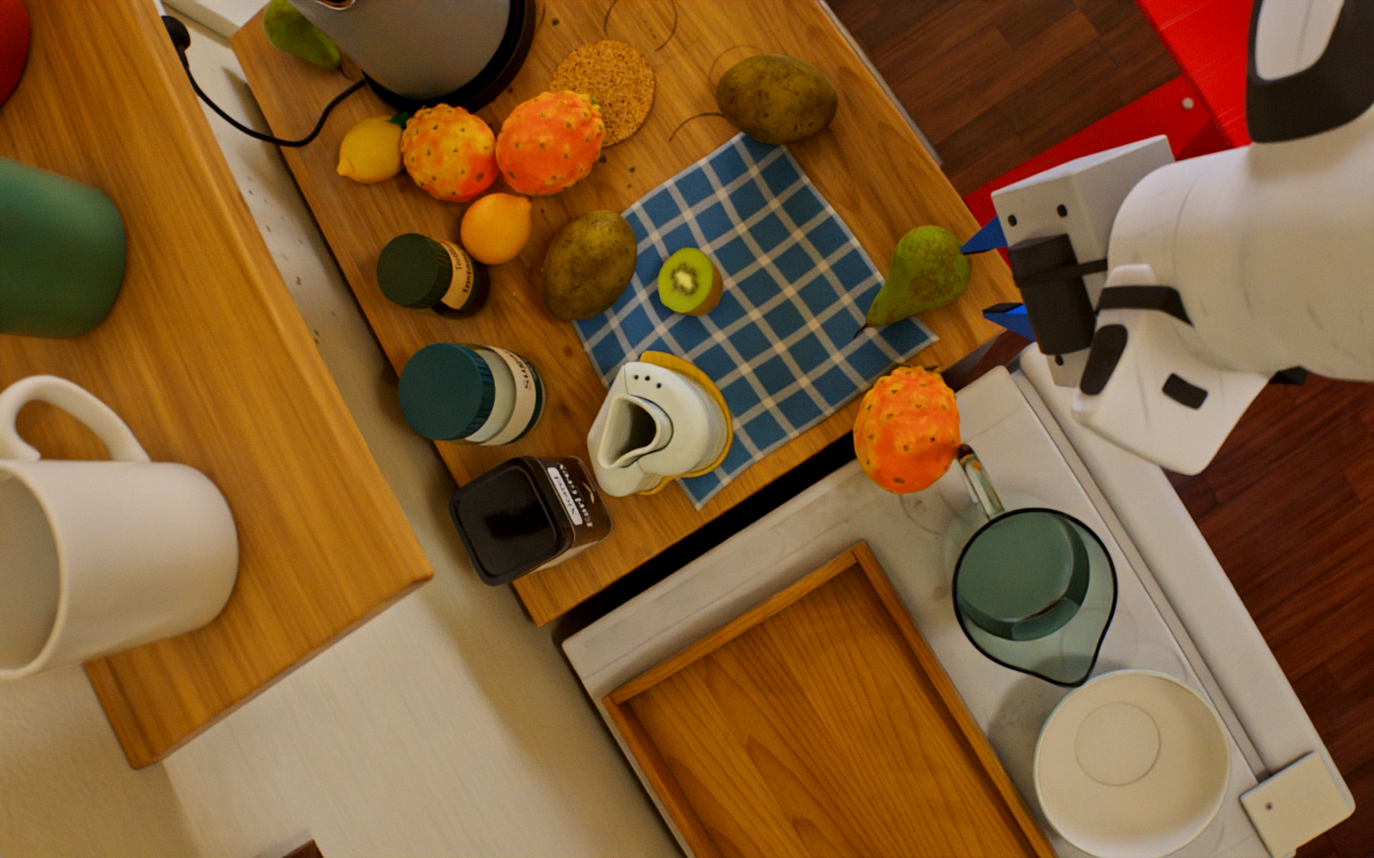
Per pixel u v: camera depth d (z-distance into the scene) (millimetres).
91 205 382
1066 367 469
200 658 385
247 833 435
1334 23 253
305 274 840
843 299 749
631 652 807
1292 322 278
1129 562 725
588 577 797
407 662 646
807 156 761
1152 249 342
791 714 762
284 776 481
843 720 751
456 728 650
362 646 611
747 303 768
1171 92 1463
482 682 717
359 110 868
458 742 642
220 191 392
